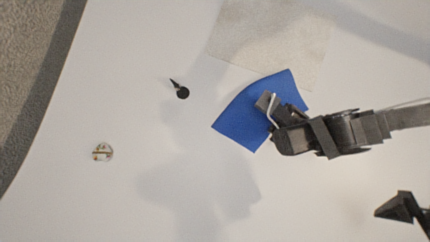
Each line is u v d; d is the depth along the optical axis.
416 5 0.763
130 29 0.752
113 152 0.714
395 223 0.699
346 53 0.748
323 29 0.752
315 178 0.709
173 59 0.743
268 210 0.700
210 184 0.706
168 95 0.732
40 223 0.694
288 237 0.692
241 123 0.688
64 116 0.724
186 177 0.708
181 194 0.703
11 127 0.812
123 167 0.710
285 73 0.710
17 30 0.738
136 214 0.697
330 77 0.740
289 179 0.709
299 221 0.697
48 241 0.689
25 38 0.761
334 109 0.730
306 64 0.740
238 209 0.699
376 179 0.710
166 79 0.737
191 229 0.693
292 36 0.749
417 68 0.744
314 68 0.739
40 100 0.877
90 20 0.754
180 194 0.703
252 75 0.740
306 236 0.693
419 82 0.740
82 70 0.738
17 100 0.797
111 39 0.749
